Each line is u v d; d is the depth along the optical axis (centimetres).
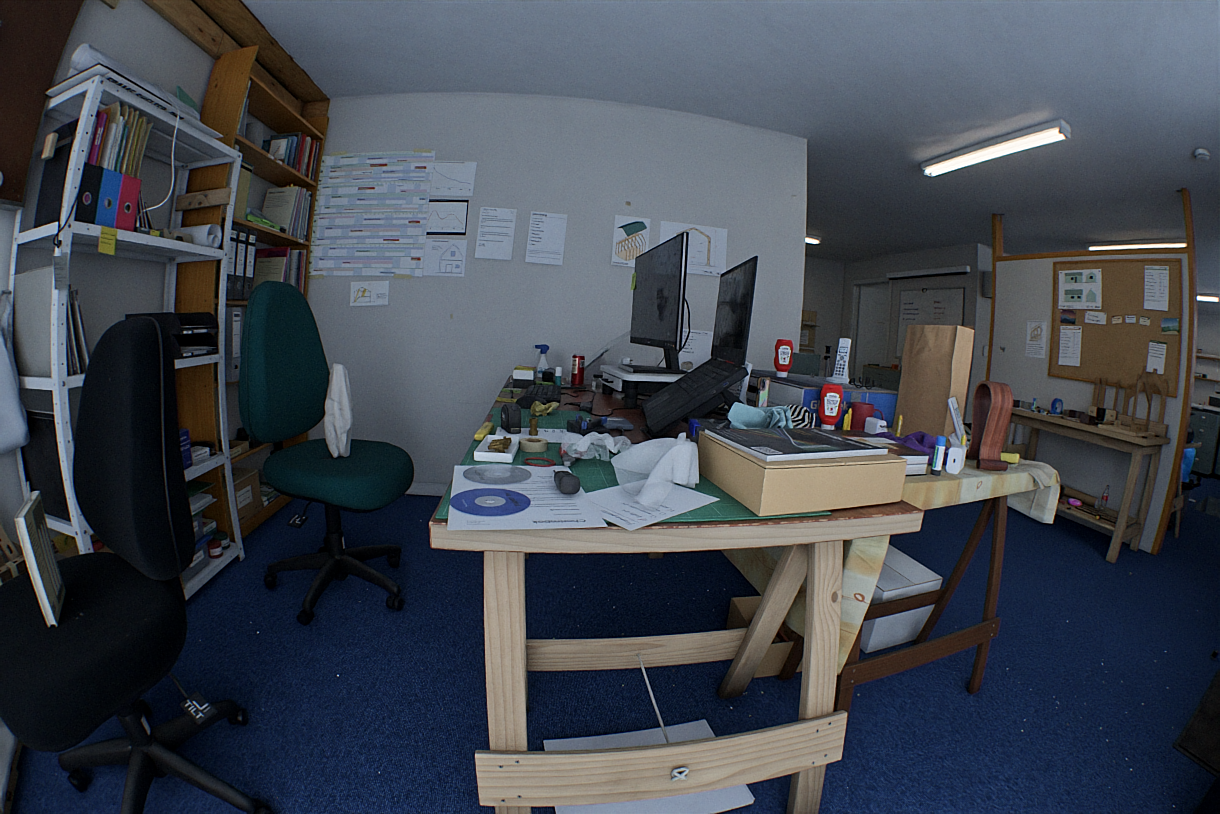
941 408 134.1
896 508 76.3
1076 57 107.4
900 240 508.3
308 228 238.9
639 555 223.5
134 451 54.6
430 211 255.2
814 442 85.2
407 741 97.2
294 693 102.4
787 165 284.8
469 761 94.9
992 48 131.0
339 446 153.3
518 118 254.9
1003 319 335.6
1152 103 101.2
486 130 253.0
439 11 160.8
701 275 286.3
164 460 59.5
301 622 133.7
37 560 37.6
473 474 81.8
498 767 69.5
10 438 55.6
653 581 198.9
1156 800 38.9
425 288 261.5
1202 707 55.5
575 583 193.0
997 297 341.2
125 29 74.0
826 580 88.2
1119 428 190.0
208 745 71.7
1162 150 127.7
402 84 227.7
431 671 127.2
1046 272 284.8
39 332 65.1
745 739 77.7
